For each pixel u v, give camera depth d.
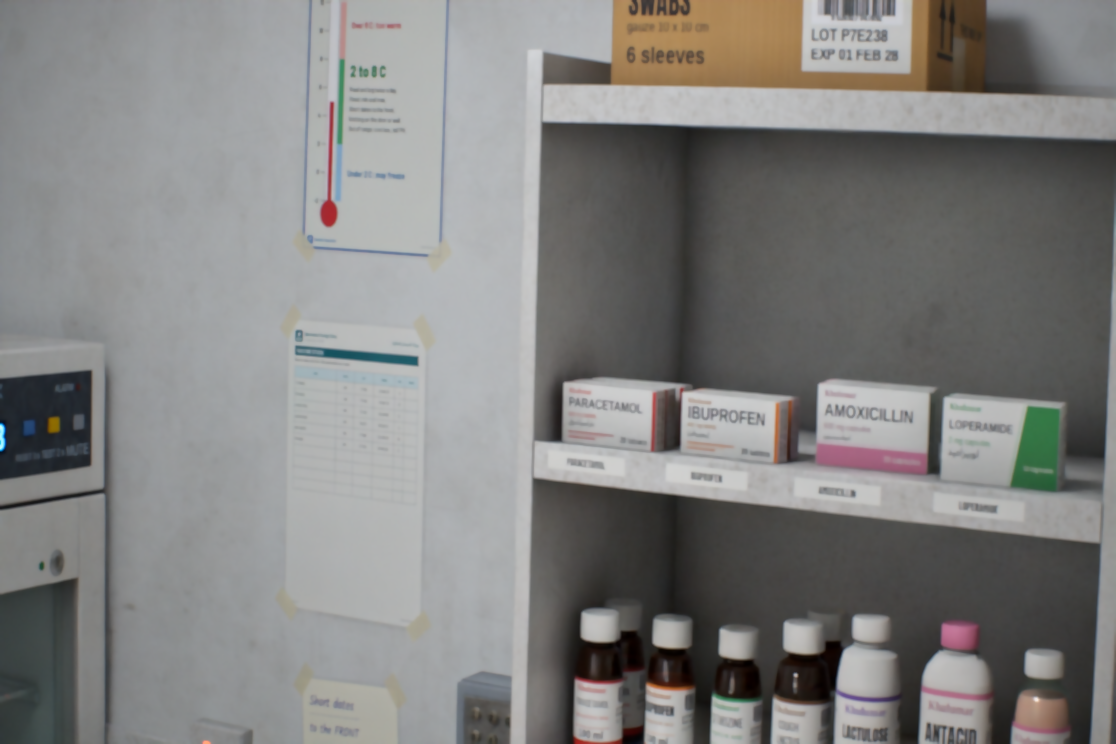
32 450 2.504
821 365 2.172
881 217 2.131
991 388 2.081
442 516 2.425
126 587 2.674
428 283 2.421
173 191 2.605
